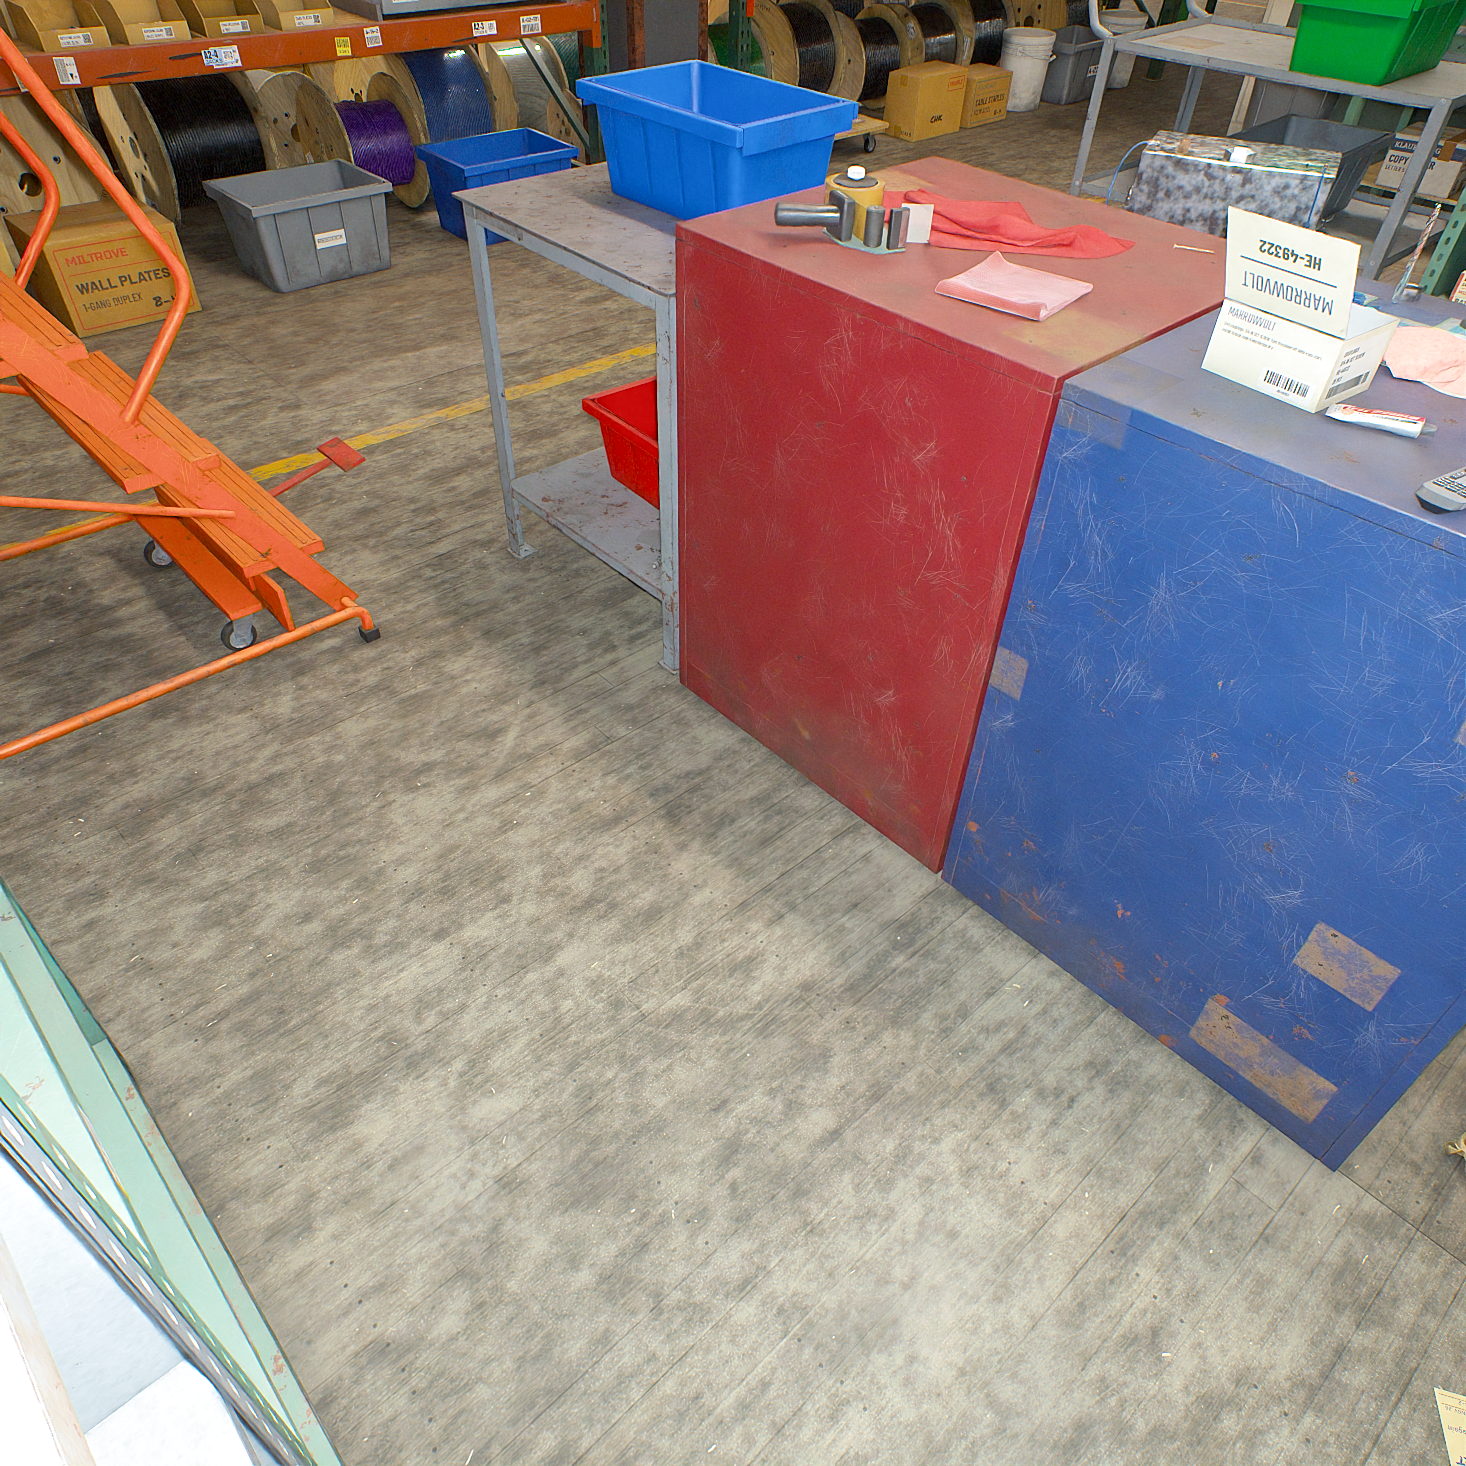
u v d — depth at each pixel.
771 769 2.238
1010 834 1.830
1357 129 3.290
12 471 3.026
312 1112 1.651
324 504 2.958
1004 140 5.978
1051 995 1.847
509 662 2.474
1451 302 1.591
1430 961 1.356
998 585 1.600
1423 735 1.234
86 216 3.697
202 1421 0.586
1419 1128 1.691
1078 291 1.576
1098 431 1.365
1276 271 1.255
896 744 1.951
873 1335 1.443
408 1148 1.613
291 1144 1.613
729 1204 1.564
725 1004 1.812
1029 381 1.406
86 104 4.466
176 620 2.551
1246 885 1.511
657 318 1.939
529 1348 1.419
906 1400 1.388
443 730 2.296
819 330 1.641
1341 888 1.402
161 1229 1.030
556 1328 1.437
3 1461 0.266
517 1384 1.388
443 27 3.943
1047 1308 1.475
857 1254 1.518
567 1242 1.519
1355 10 2.812
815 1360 1.418
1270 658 1.329
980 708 1.765
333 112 4.296
